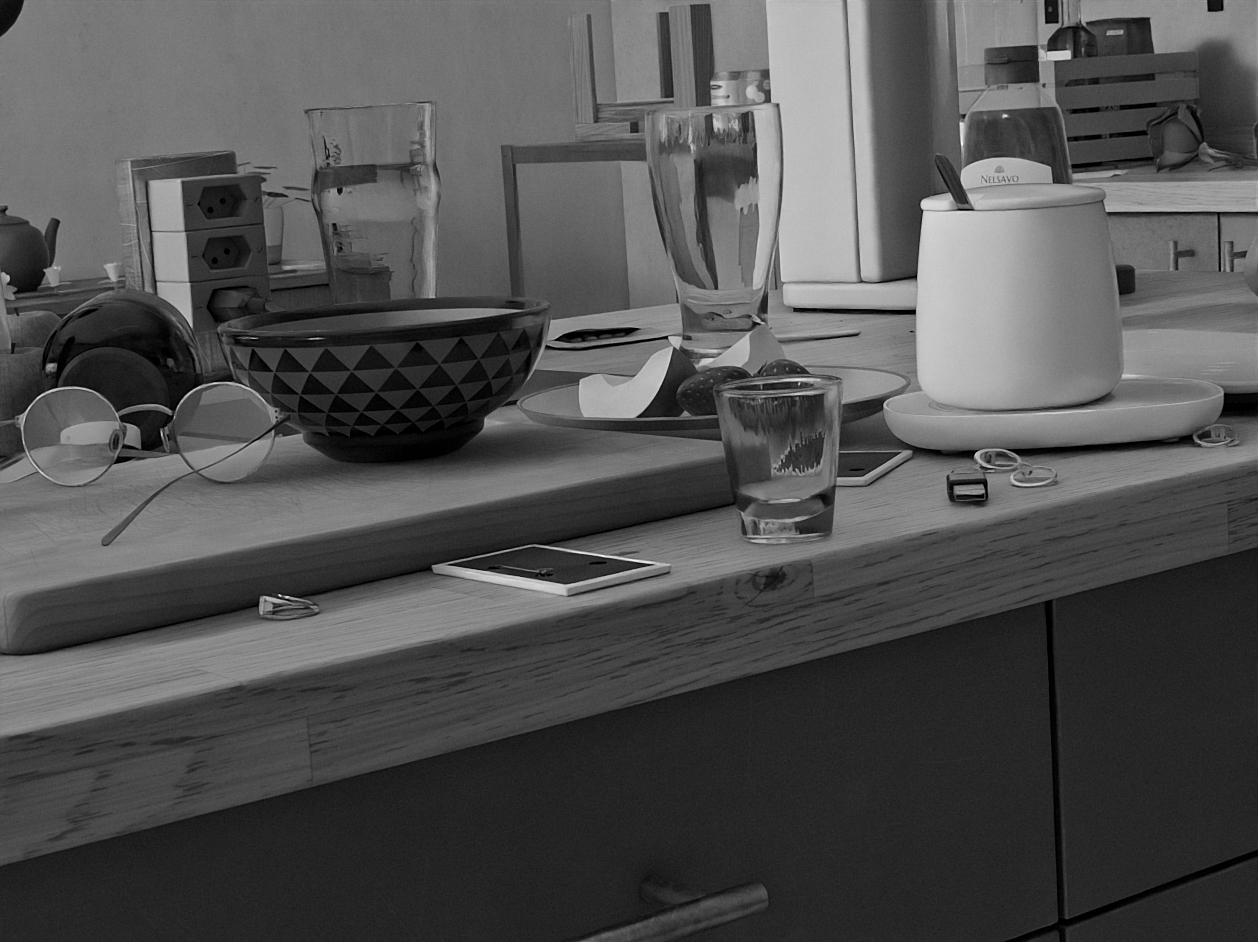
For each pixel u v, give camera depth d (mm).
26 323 1628
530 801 904
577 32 4883
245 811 832
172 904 818
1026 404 1159
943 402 1183
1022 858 1066
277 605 924
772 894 980
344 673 828
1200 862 1139
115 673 829
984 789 1048
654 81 5230
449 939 887
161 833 814
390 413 1075
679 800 947
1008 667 1052
